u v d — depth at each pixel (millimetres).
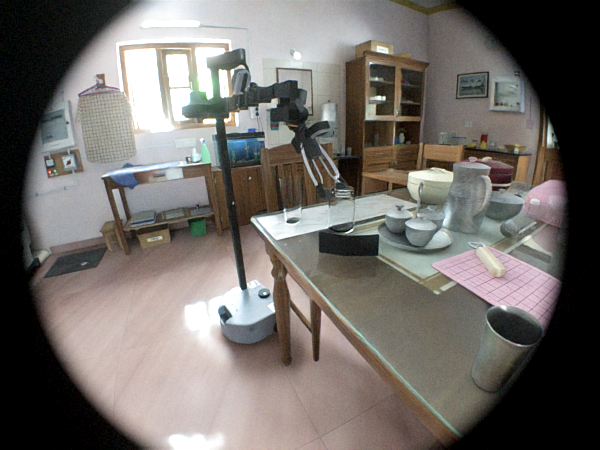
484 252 515
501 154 2695
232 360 1152
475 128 3310
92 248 2426
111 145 2251
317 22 2794
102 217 2474
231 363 1136
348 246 569
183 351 1202
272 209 1236
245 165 2665
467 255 547
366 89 2916
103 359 1118
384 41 3270
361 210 896
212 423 858
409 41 3450
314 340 1074
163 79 2398
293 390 996
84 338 1242
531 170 2720
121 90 2139
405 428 801
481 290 423
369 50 2701
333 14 2838
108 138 2218
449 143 3479
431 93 3828
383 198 1033
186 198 2821
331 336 1276
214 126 2786
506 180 917
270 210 1232
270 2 2494
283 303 955
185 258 2167
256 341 1230
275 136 3044
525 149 2598
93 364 1077
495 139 3082
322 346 1217
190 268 2000
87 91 2044
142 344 1236
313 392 983
